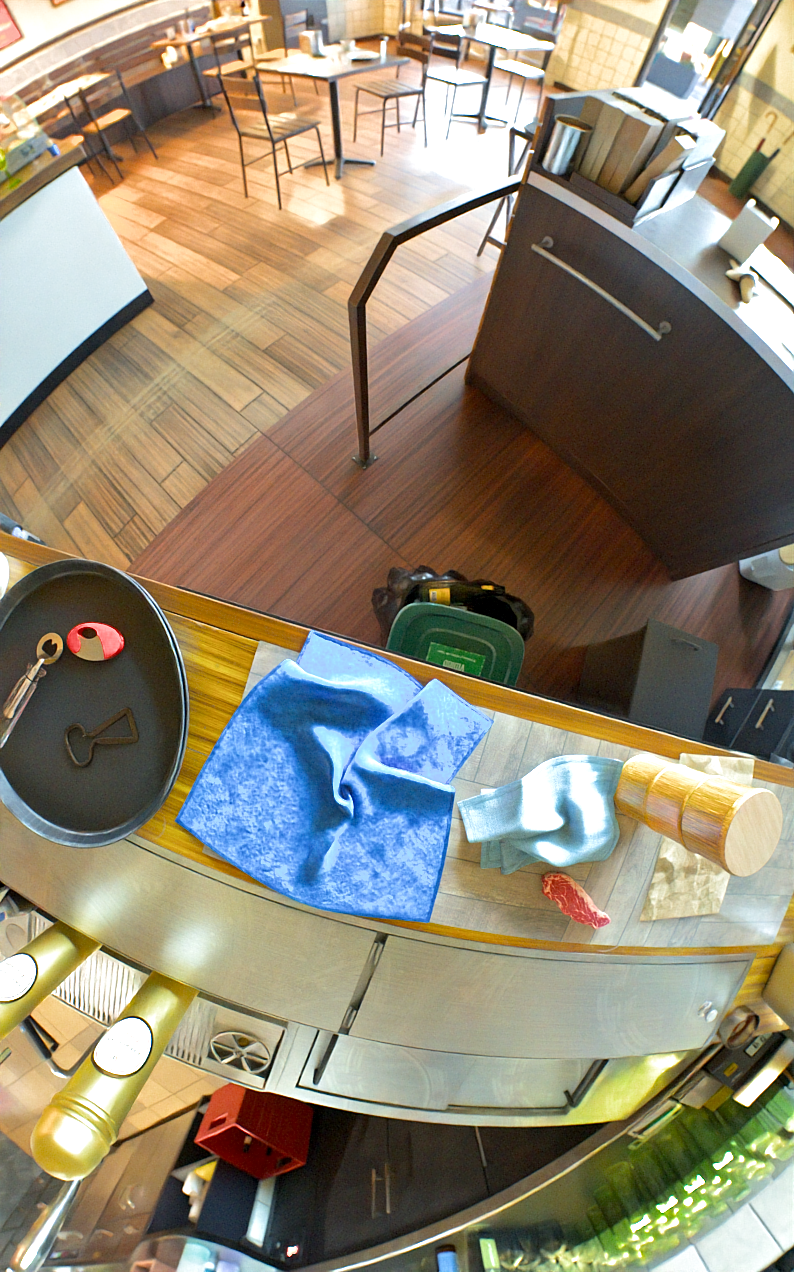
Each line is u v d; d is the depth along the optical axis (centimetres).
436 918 42.6
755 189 179.9
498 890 43.0
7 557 47.9
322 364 159.7
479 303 164.3
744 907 41.6
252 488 153.2
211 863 43.6
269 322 163.0
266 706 45.0
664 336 77.2
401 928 42.5
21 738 43.2
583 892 41.8
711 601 148.1
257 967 41.8
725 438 85.0
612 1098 47.8
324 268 167.4
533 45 117.2
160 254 171.9
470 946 42.2
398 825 43.8
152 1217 56.0
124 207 180.9
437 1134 73.1
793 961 36.6
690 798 31.2
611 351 93.9
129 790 42.6
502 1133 63.0
